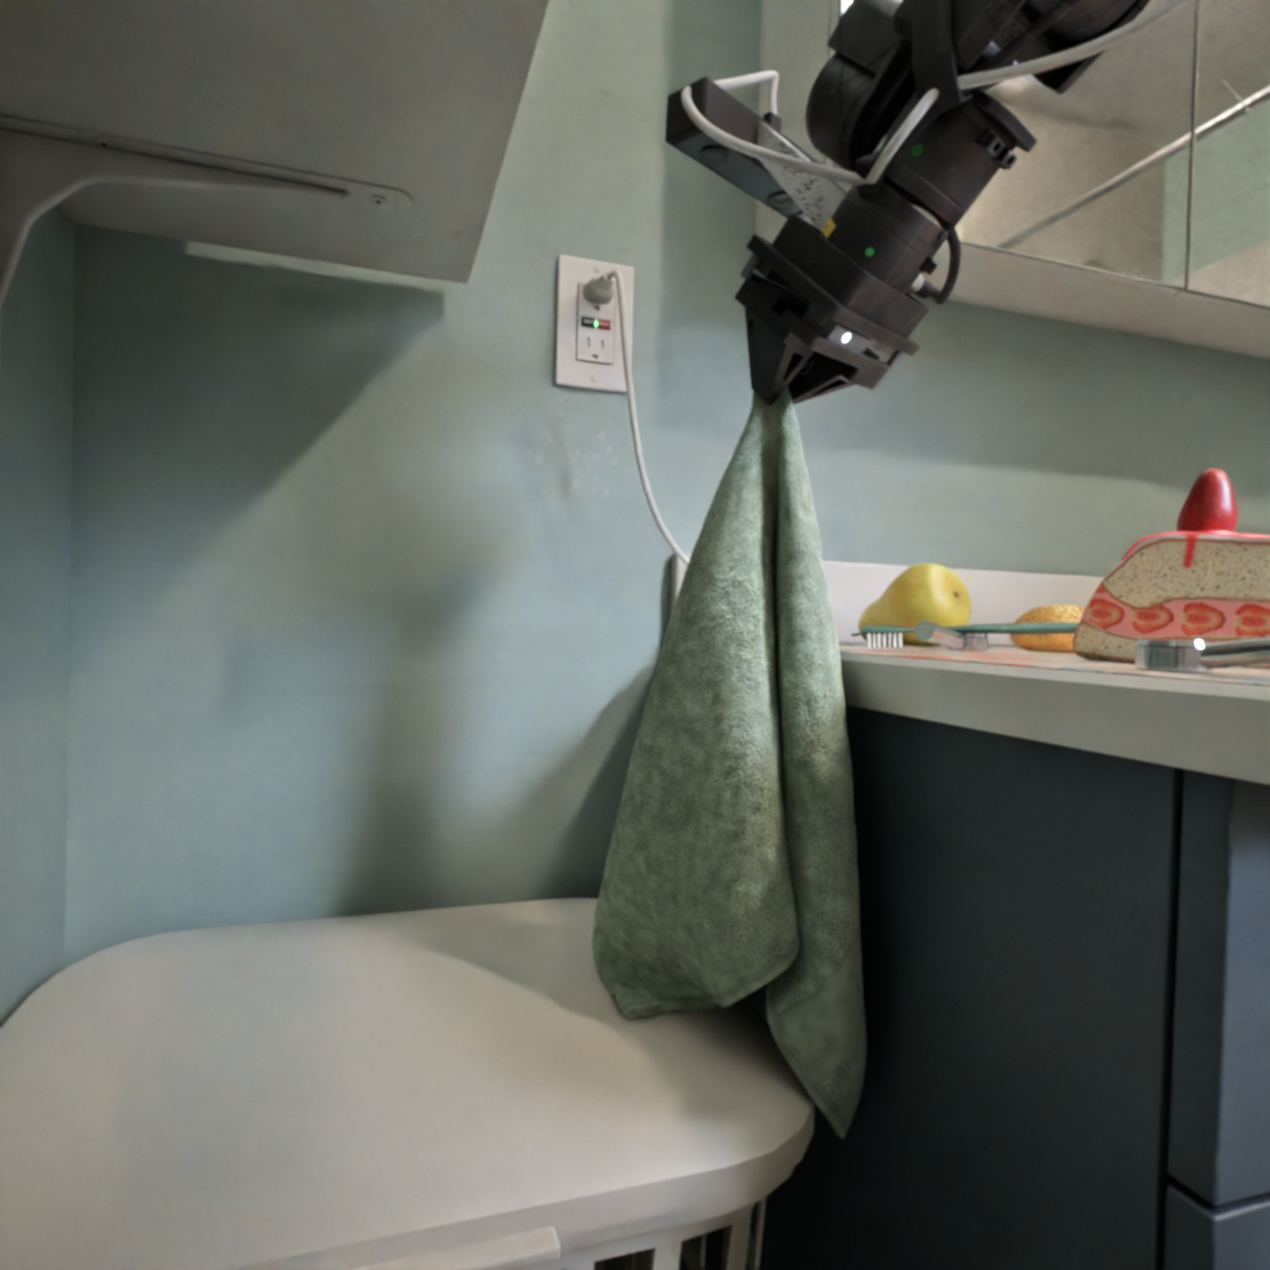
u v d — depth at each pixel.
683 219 0.741
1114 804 0.308
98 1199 0.318
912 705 0.409
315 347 0.646
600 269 0.712
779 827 0.432
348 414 0.655
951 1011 0.391
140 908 0.618
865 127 0.416
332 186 0.513
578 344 0.706
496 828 0.702
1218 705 0.261
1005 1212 0.356
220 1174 0.334
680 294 0.742
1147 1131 0.292
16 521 0.506
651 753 0.474
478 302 0.685
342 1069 0.411
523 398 0.699
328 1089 0.393
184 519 0.620
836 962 0.408
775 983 0.443
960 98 0.358
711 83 0.435
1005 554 0.867
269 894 0.646
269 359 0.636
